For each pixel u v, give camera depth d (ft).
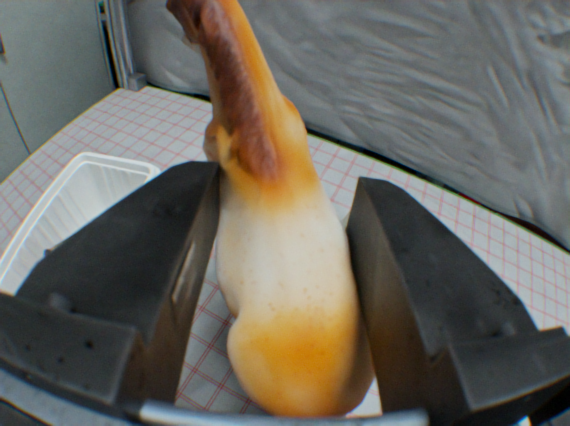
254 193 0.318
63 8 2.149
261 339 0.275
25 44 1.961
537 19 0.635
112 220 0.228
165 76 1.619
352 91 1.244
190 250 0.230
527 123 0.912
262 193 0.315
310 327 0.277
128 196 0.260
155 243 0.212
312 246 0.312
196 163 0.328
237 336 0.285
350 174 1.299
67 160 1.255
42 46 2.179
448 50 0.921
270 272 0.301
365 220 0.308
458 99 1.026
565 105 0.771
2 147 2.231
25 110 2.355
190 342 0.811
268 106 0.306
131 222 0.229
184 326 0.222
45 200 0.783
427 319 0.178
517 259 1.067
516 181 1.095
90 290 0.165
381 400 0.202
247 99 0.287
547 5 0.574
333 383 0.279
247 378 0.286
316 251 0.312
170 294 0.184
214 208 0.331
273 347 0.272
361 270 0.304
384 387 0.203
